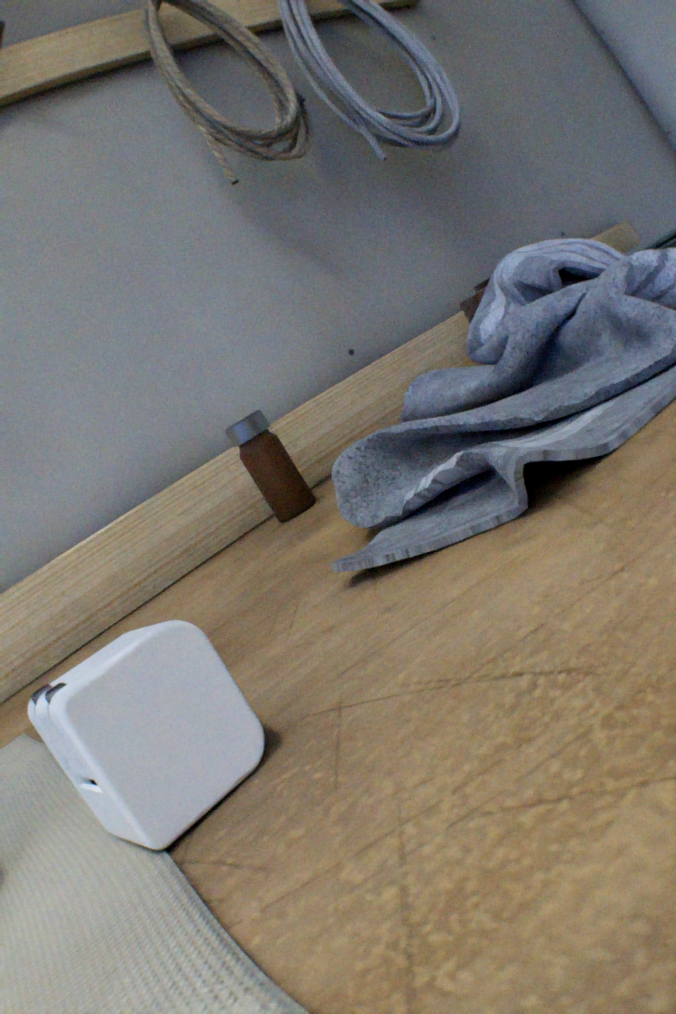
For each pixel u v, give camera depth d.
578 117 1.062
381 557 0.305
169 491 0.661
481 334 0.526
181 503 0.665
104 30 0.685
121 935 0.147
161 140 0.725
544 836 0.112
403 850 0.130
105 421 0.663
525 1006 0.082
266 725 0.224
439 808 0.136
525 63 1.026
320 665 0.248
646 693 0.132
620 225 1.025
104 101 0.700
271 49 0.808
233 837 0.168
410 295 0.846
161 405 0.691
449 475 0.308
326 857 0.140
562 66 1.072
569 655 0.162
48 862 0.207
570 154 1.033
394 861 0.128
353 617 0.277
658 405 0.297
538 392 0.386
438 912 0.109
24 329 0.638
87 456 0.652
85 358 0.662
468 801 0.133
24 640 0.584
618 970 0.080
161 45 0.639
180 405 0.699
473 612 0.217
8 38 0.654
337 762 0.177
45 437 0.636
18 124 0.653
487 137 0.953
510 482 0.269
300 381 0.763
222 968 0.120
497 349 0.488
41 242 0.654
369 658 0.230
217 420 0.715
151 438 0.682
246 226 0.759
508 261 0.488
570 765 0.126
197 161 0.742
